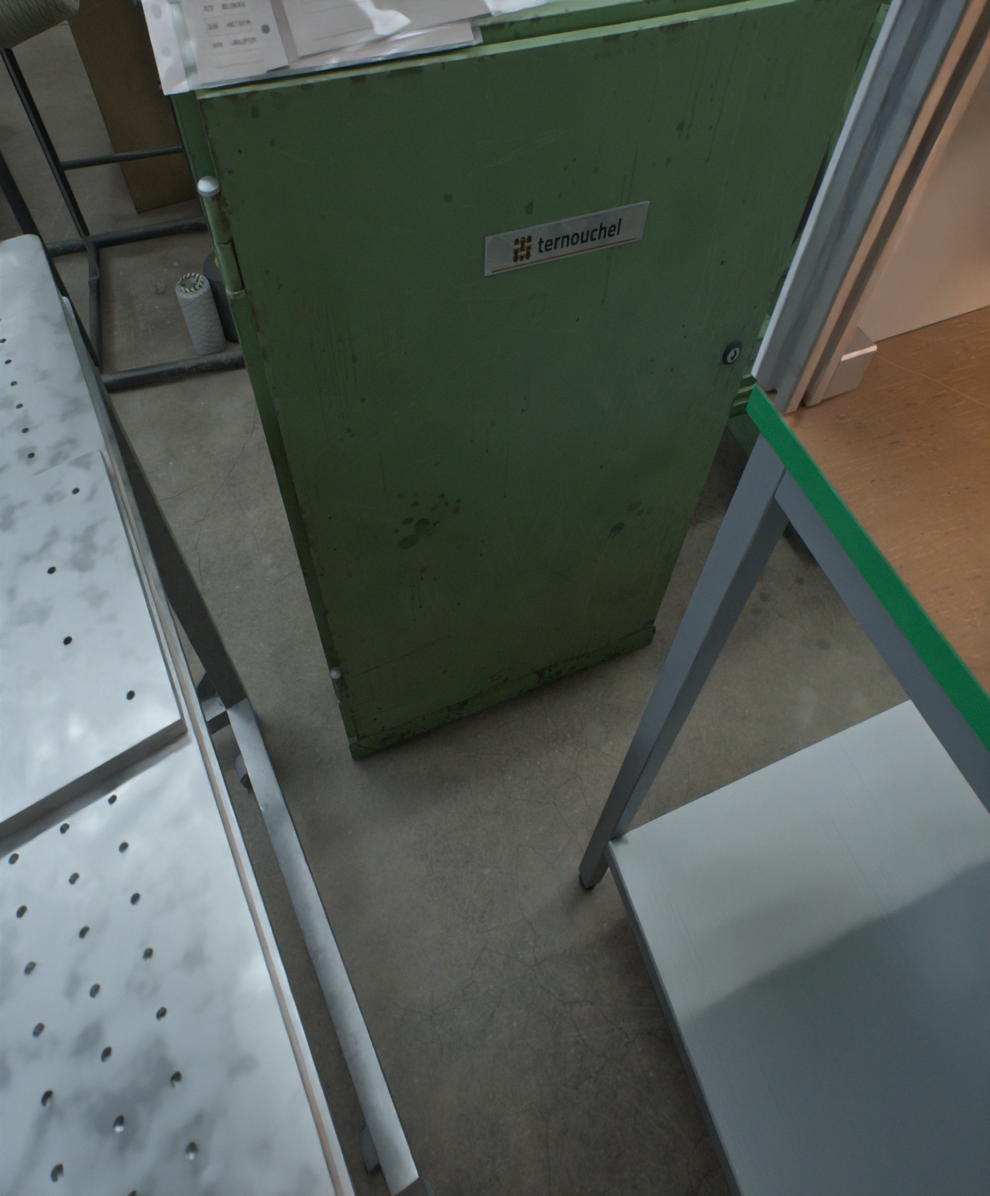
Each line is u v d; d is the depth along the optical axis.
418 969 1.041
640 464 0.912
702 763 1.218
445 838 1.142
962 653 0.316
